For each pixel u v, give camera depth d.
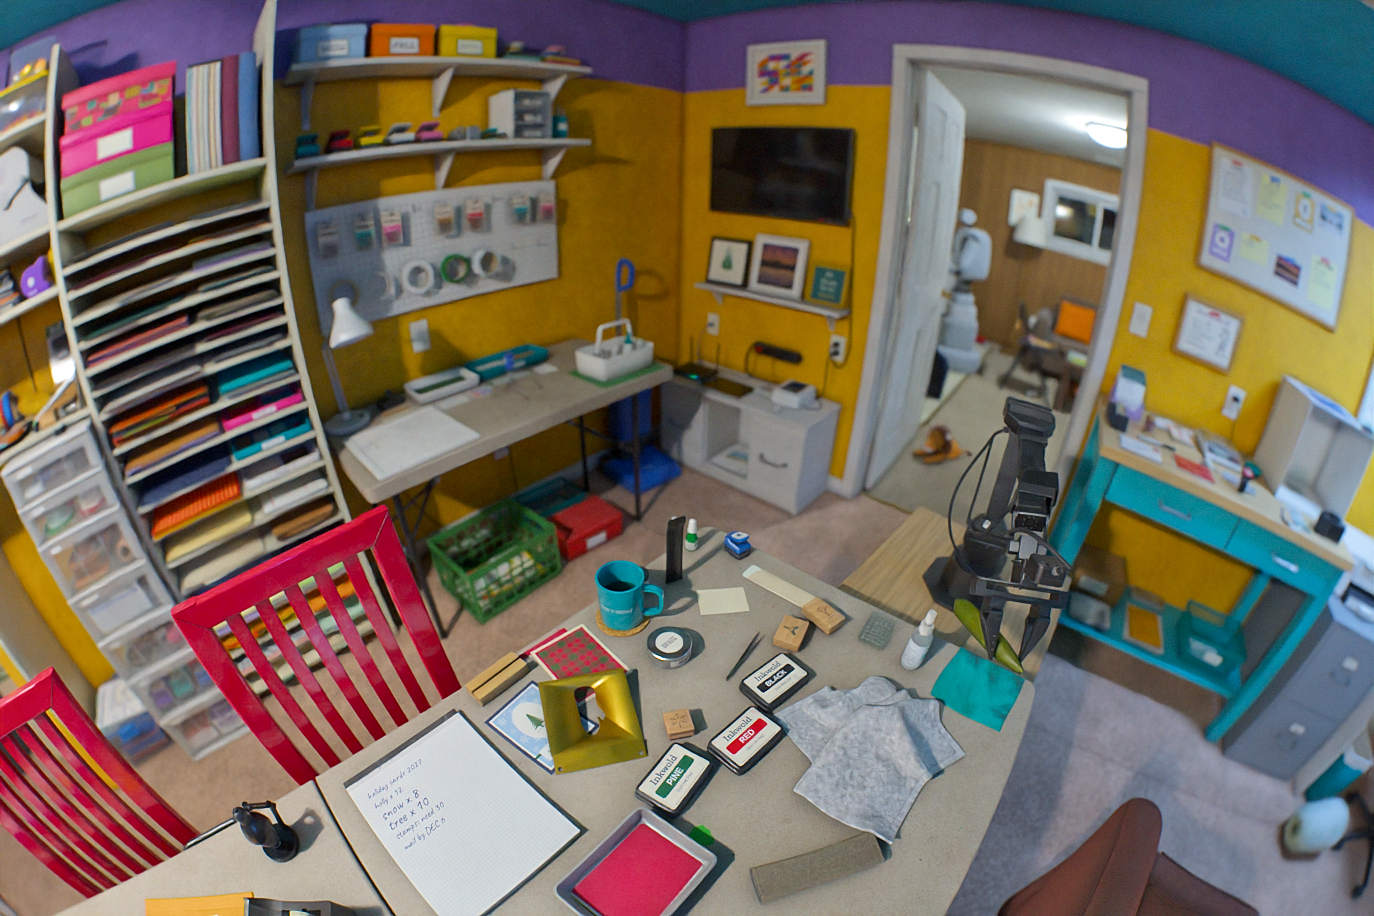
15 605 0.627
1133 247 1.314
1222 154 0.913
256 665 0.528
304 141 1.101
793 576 1.008
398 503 1.425
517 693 0.749
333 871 0.440
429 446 1.424
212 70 0.682
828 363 2.388
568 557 2.123
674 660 0.798
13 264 0.522
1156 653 1.314
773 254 2.321
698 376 2.594
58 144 0.434
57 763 0.258
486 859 0.499
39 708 0.250
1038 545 0.624
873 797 0.583
